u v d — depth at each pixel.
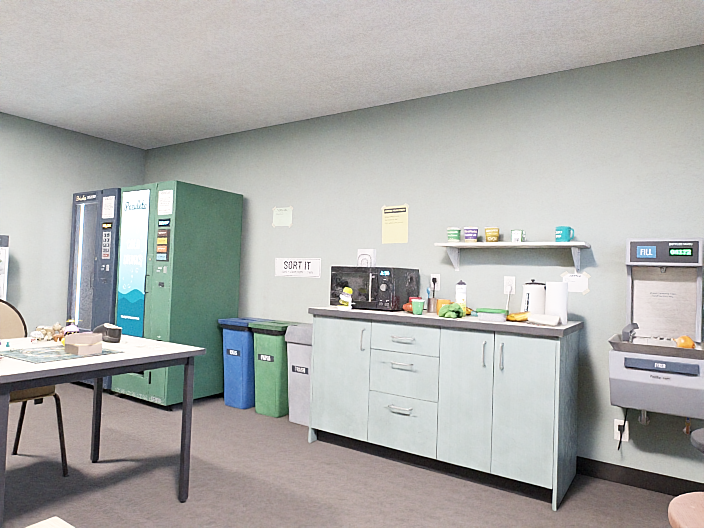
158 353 2.209
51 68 3.287
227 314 4.304
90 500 2.340
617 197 2.839
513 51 2.808
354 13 2.463
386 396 2.950
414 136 3.587
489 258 3.239
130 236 4.148
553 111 3.056
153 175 5.328
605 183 2.877
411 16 2.472
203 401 4.187
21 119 4.399
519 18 2.454
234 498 2.414
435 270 3.448
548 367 2.450
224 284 4.270
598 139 2.908
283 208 4.262
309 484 2.606
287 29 2.649
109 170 5.089
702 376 2.235
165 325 3.839
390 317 2.925
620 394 2.459
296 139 4.216
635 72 2.816
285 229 4.240
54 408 3.825
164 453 2.971
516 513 2.363
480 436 2.624
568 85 3.014
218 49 2.917
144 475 2.645
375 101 3.687
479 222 3.288
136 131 4.725
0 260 4.030
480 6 2.360
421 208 3.530
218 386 4.230
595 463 2.838
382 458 3.018
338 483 2.632
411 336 2.876
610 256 2.846
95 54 3.046
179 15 2.543
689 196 2.648
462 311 2.845
